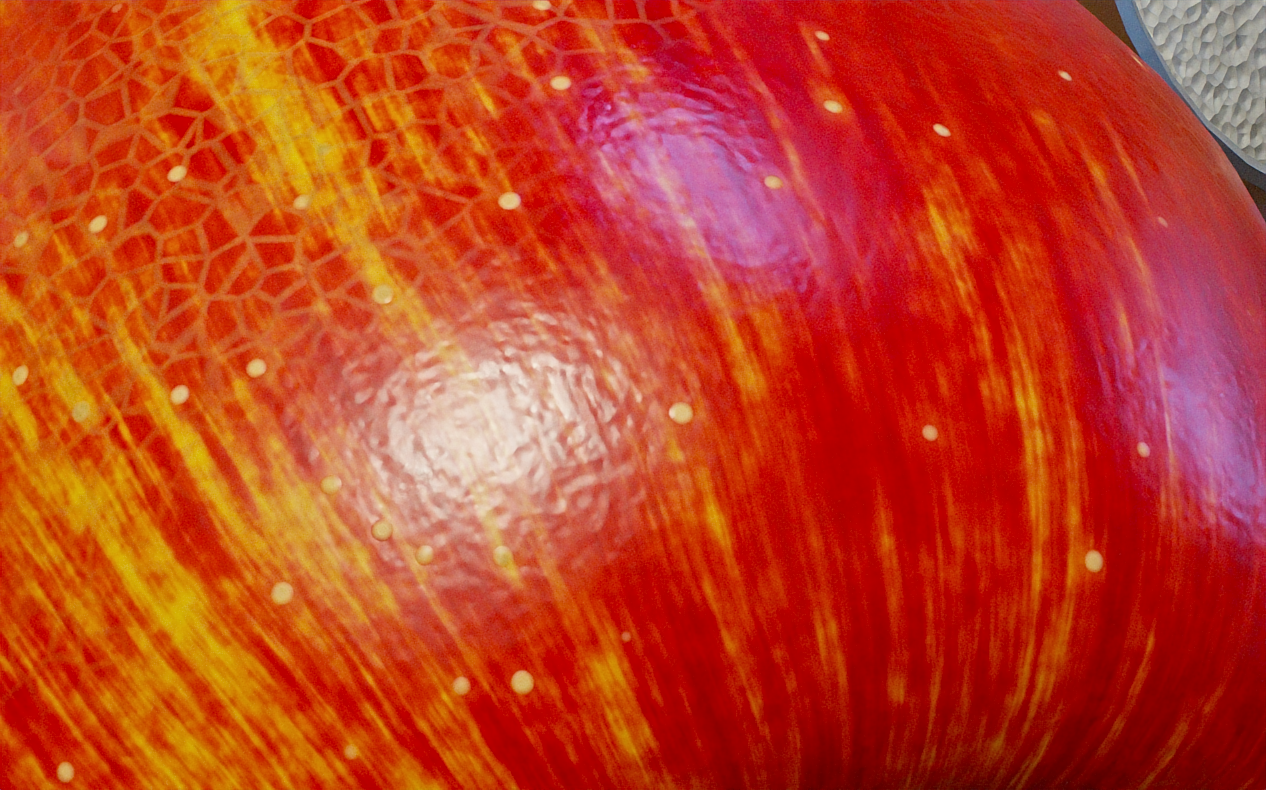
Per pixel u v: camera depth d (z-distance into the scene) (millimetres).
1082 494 99
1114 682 99
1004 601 97
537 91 102
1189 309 106
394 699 94
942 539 96
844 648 95
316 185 101
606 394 96
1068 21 118
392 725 94
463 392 96
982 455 98
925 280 100
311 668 94
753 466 95
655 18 106
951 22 111
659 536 94
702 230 99
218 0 108
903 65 107
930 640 96
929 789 99
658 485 95
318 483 95
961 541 97
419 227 99
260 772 94
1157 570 100
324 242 99
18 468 100
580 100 102
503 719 93
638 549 94
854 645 96
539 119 101
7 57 112
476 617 94
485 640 94
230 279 99
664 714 94
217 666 95
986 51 111
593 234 98
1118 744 101
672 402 96
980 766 99
